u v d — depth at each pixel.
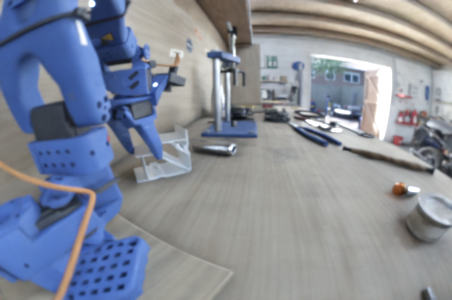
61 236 0.055
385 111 2.831
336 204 0.166
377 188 0.184
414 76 2.226
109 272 0.062
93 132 0.088
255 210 0.170
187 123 0.644
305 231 0.132
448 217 0.064
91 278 0.053
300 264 0.095
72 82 0.060
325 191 0.195
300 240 0.122
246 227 0.145
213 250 0.117
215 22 0.805
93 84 0.070
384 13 0.916
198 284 0.073
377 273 0.064
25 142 0.121
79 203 0.076
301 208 0.167
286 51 2.674
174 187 0.217
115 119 0.193
